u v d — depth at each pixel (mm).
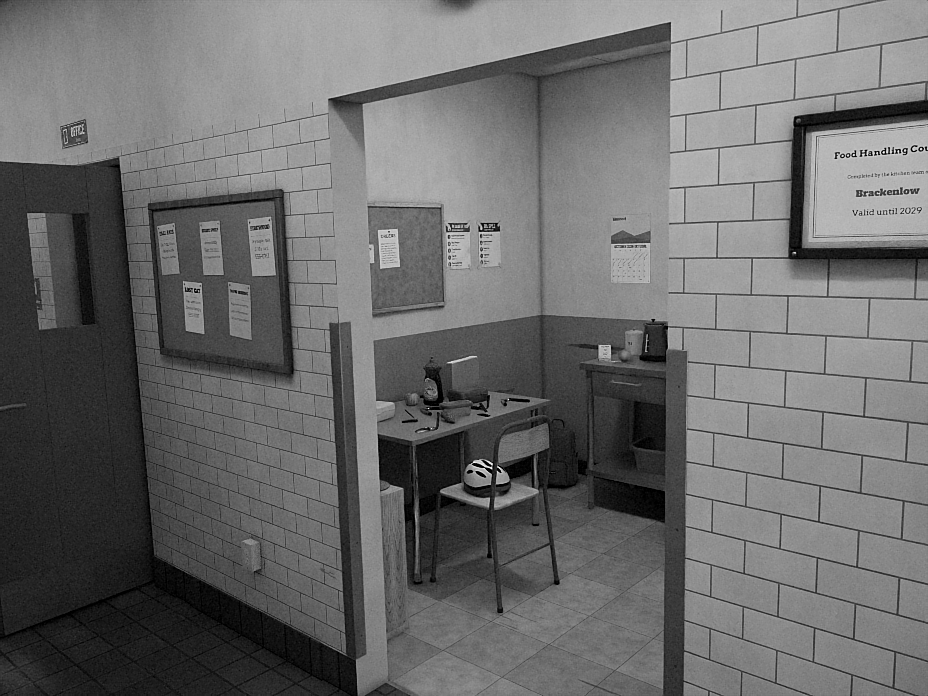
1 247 3181
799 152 1533
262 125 2744
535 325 5375
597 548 4076
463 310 4797
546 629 3248
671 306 1783
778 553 1687
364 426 2715
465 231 4754
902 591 1529
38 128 4048
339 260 2577
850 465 1565
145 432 3655
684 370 1778
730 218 1666
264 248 2801
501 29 2005
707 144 1680
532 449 3469
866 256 1476
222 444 3198
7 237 3195
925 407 1462
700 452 1780
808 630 1663
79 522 3506
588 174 5032
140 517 3731
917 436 1477
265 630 3137
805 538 1643
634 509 4641
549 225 5284
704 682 1846
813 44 1514
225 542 3281
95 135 3621
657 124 4672
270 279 2803
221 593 3342
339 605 2791
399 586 3227
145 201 3379
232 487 3187
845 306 1534
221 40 2847
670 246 1766
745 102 1615
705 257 1714
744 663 1771
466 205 4747
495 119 4893
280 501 2963
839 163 1498
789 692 1709
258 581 3142
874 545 1553
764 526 1700
